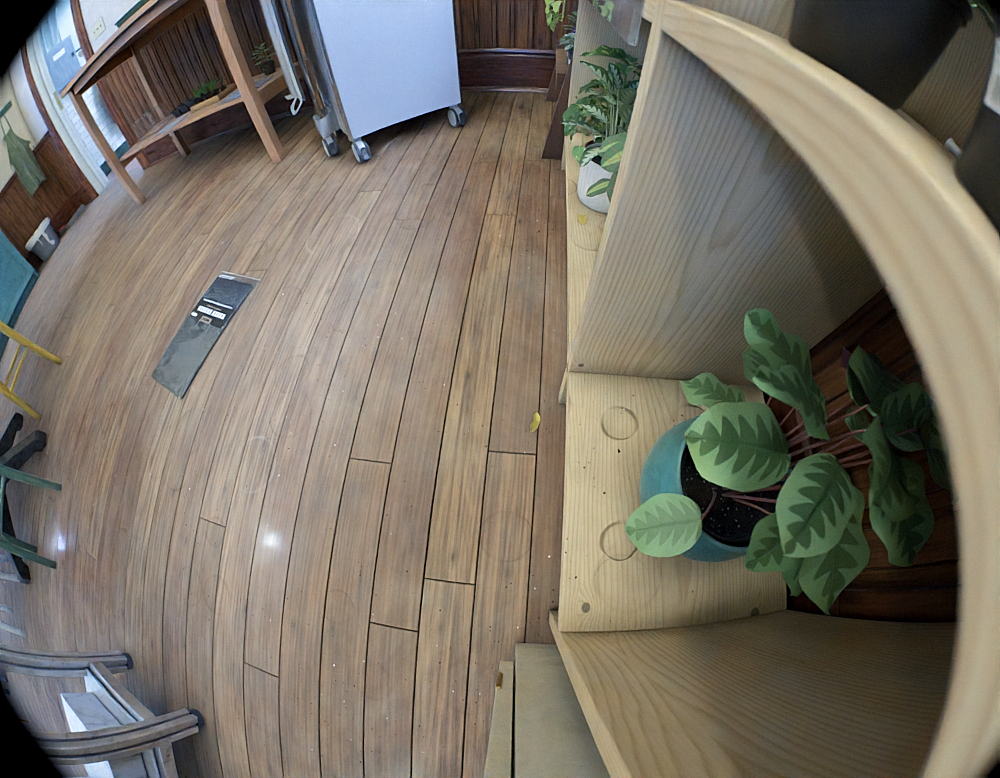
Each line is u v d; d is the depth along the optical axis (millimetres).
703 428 214
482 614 457
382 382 619
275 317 682
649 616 351
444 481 545
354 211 842
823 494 155
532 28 992
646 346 416
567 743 181
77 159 895
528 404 607
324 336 660
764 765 75
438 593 468
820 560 162
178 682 320
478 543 505
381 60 721
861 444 179
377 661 413
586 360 460
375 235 794
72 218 1142
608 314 363
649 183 215
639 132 181
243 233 823
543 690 280
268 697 355
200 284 736
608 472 430
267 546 476
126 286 757
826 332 341
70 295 770
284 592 446
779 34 101
